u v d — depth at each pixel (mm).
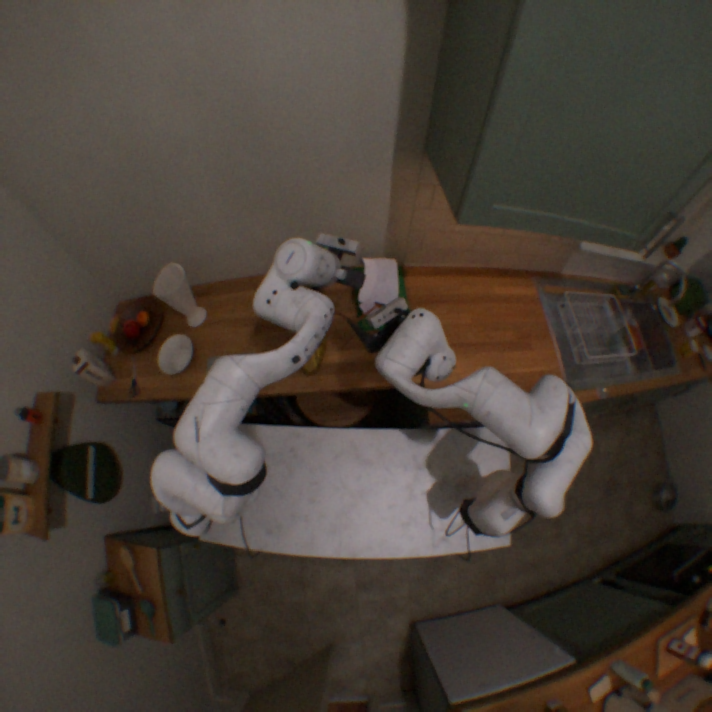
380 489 980
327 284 572
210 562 1182
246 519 926
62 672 379
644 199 424
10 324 512
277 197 799
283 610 1414
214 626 1327
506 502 580
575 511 1629
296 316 473
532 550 1551
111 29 235
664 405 1794
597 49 190
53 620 440
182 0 238
